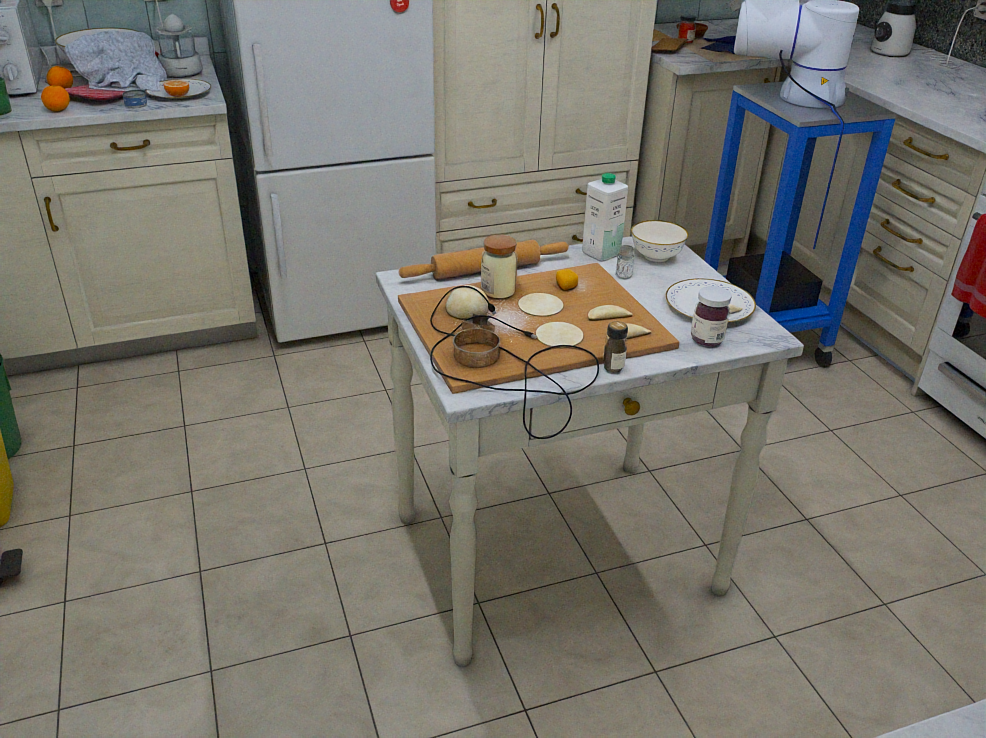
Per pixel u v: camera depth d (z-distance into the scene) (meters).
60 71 2.808
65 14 3.050
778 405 3.037
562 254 2.239
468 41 3.082
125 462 2.728
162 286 3.054
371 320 3.307
